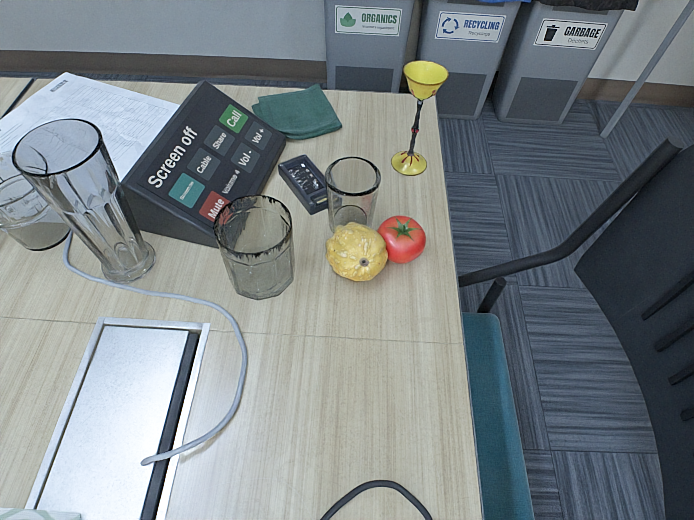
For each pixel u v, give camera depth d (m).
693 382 0.519
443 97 1.803
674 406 0.543
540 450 1.125
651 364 0.588
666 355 0.563
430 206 0.600
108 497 0.387
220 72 2.002
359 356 0.473
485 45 1.608
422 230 0.524
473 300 1.378
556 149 1.802
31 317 0.486
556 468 1.101
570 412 1.184
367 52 1.655
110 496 0.388
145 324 0.485
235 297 0.510
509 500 0.640
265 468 0.407
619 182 1.703
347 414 0.437
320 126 0.675
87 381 0.447
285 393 0.448
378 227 0.576
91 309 0.495
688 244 0.525
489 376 0.749
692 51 1.812
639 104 2.008
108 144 0.651
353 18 1.549
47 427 0.420
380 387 0.454
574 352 1.286
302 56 1.928
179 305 0.501
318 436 0.425
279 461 0.410
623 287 0.631
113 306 0.498
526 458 1.113
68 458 0.405
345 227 0.503
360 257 0.482
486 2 1.480
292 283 0.523
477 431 0.696
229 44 1.896
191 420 0.429
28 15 1.812
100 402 0.436
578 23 1.520
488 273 0.769
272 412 0.436
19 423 0.421
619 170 1.743
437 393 0.452
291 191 0.608
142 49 1.927
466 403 0.447
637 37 1.782
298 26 1.821
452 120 1.887
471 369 0.755
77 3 1.768
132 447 0.413
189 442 0.404
